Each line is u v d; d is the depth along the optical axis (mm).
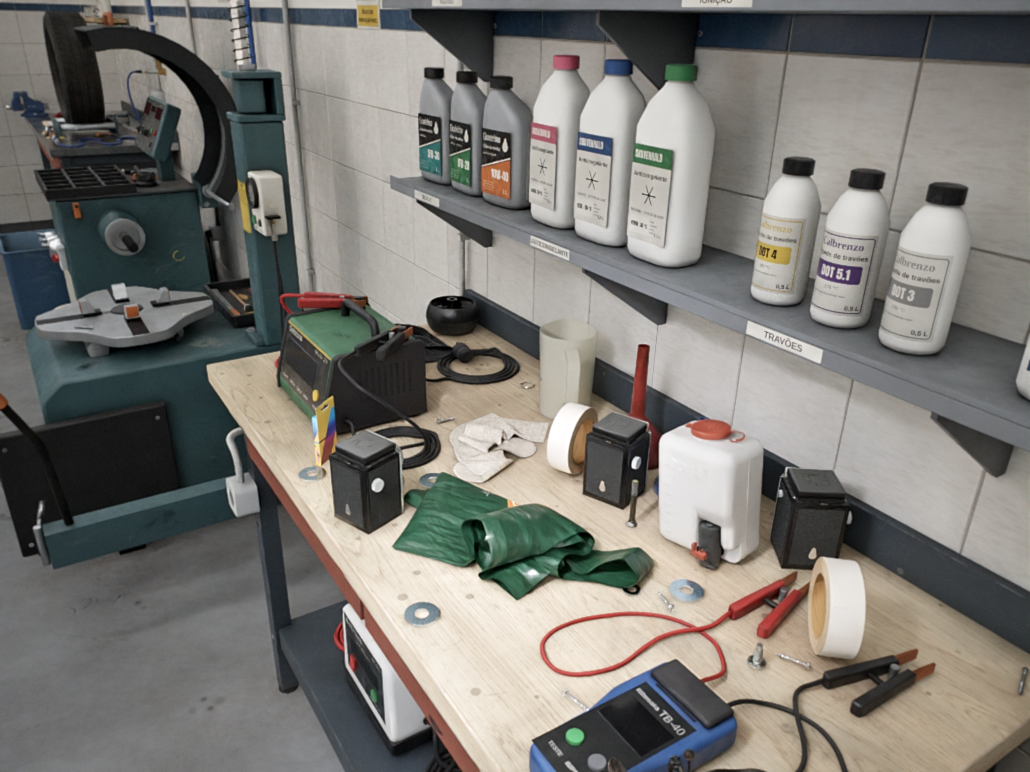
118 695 2059
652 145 1131
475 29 1669
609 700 851
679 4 969
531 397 1610
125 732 1955
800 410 1217
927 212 837
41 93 5698
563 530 1115
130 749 1910
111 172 3777
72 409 2351
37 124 5167
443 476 1259
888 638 998
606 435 1223
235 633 2271
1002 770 1062
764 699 904
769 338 959
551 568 1078
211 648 2216
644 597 1059
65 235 3498
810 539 1094
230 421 2628
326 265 2910
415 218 2204
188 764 1875
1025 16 854
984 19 888
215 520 2286
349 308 1539
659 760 786
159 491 2547
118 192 3527
